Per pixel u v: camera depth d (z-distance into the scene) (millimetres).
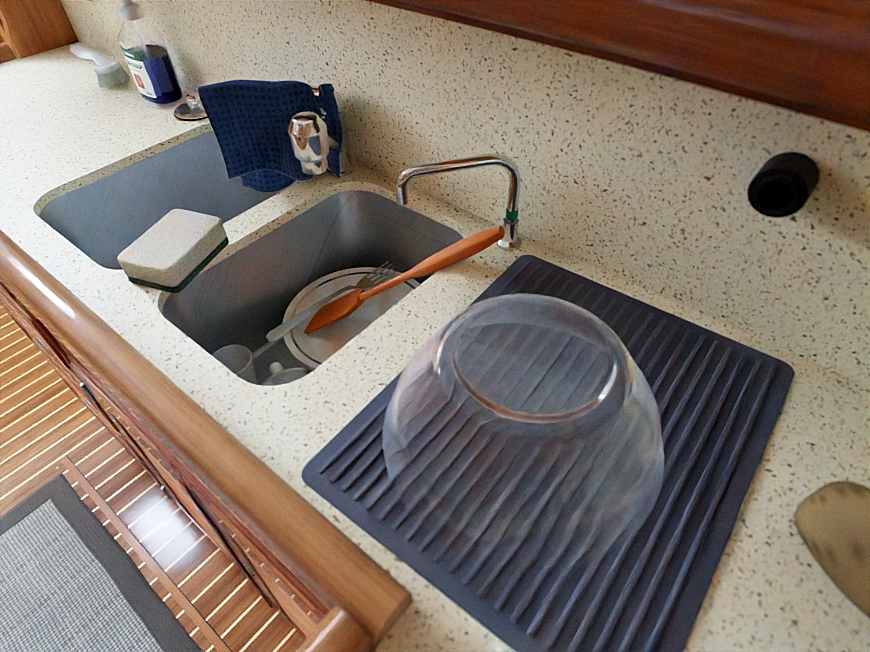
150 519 1342
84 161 743
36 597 1216
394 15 546
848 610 335
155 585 1233
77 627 1172
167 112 843
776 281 451
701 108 412
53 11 1023
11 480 1425
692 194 454
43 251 605
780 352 479
